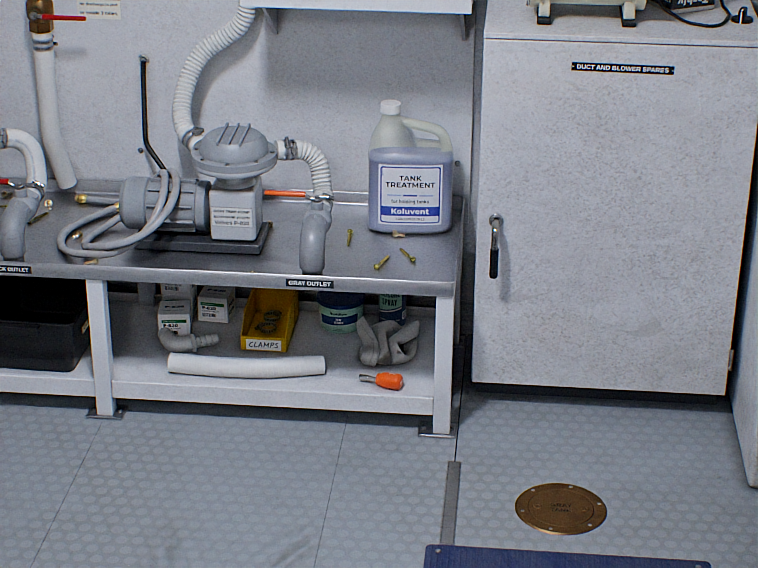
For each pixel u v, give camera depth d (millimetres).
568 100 3129
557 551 2974
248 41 3485
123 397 3396
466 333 3773
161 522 3055
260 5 3143
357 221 3536
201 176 3641
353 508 3101
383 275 3282
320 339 3604
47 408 3446
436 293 3195
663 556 2962
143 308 3743
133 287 3808
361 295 3640
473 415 3428
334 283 3208
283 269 3306
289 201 3635
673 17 3185
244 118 3566
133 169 3650
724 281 3269
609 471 3227
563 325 3352
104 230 3463
